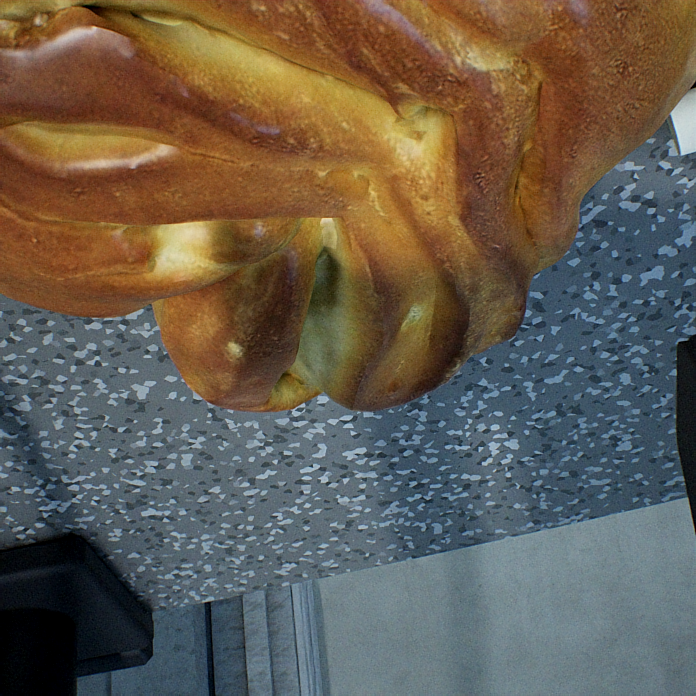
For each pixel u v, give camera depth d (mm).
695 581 1510
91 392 321
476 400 340
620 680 1460
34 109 189
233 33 193
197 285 221
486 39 194
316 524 381
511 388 338
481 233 222
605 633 1499
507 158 209
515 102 202
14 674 365
